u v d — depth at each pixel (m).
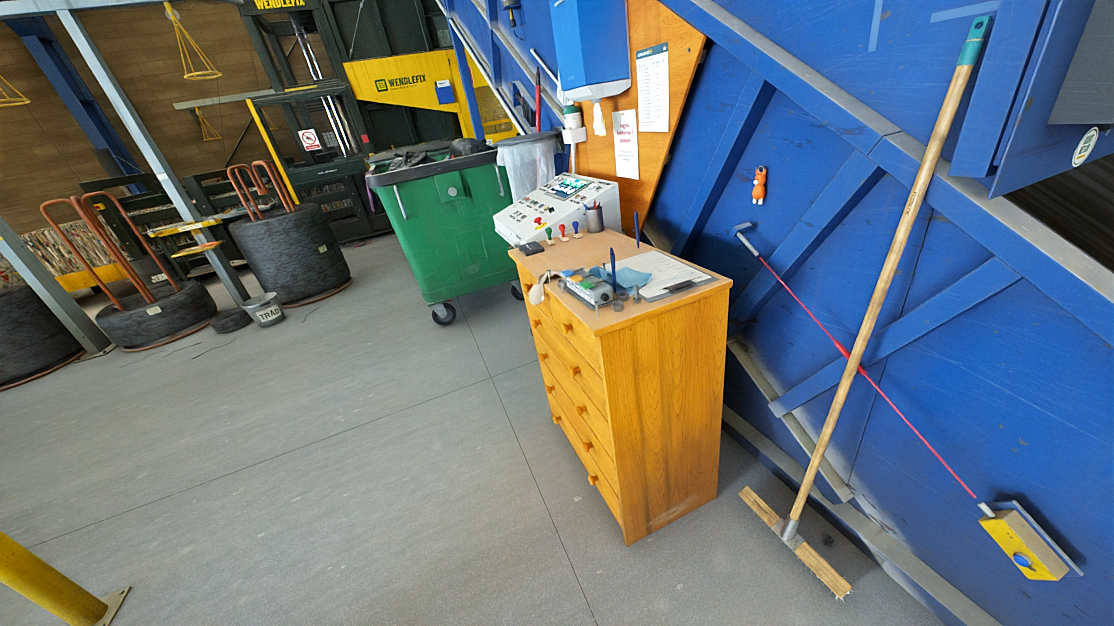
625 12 1.513
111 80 3.294
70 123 6.831
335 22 5.291
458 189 2.735
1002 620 1.011
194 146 7.587
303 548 1.625
